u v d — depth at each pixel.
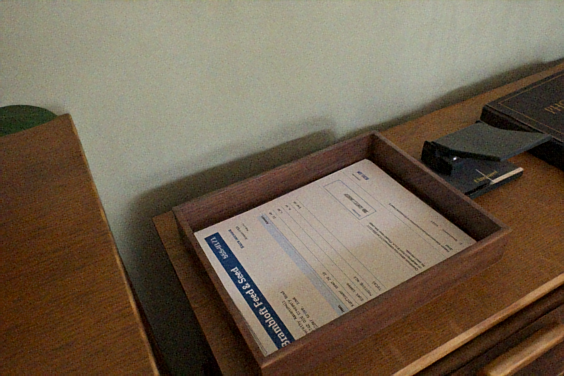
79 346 0.274
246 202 0.609
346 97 0.727
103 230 0.350
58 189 0.393
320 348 0.427
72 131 0.466
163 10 0.522
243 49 0.596
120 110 0.562
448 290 0.500
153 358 0.272
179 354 0.883
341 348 0.449
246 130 0.669
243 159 0.696
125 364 0.263
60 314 0.293
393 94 0.774
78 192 0.388
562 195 0.608
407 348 0.453
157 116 0.590
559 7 0.858
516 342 0.488
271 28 0.599
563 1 0.854
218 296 0.470
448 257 0.524
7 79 0.485
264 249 0.552
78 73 0.515
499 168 0.640
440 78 0.808
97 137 0.567
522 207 0.595
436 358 0.454
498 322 0.485
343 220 0.581
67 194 0.387
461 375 0.464
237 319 0.433
